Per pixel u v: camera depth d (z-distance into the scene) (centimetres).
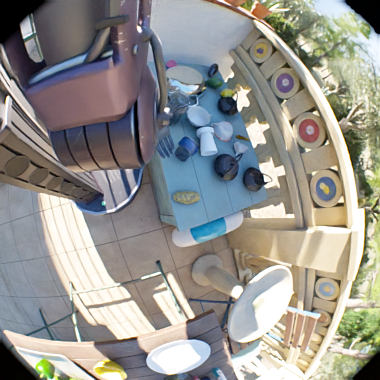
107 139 7.7
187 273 104.9
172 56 64.3
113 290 82.8
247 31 47.5
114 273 85.7
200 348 28.8
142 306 88.1
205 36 51.9
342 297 32.3
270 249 76.0
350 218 33.8
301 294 57.4
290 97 48.9
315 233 48.3
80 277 74.9
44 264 63.7
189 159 59.0
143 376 20.7
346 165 33.2
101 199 69.1
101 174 70.5
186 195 53.0
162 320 90.9
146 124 8.4
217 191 61.8
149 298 91.3
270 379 45.0
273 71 49.6
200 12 34.3
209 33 49.8
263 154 76.4
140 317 85.4
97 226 86.5
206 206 59.1
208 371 28.5
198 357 28.0
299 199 58.1
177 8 30.3
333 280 41.9
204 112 60.3
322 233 45.0
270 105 59.3
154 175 87.1
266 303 58.0
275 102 56.0
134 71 5.1
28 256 57.7
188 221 55.7
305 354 43.4
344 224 38.9
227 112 65.1
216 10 33.1
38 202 69.0
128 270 90.0
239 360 71.9
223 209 61.8
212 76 71.9
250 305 54.3
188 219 55.8
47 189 27.1
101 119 6.5
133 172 77.3
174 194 52.8
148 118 8.4
